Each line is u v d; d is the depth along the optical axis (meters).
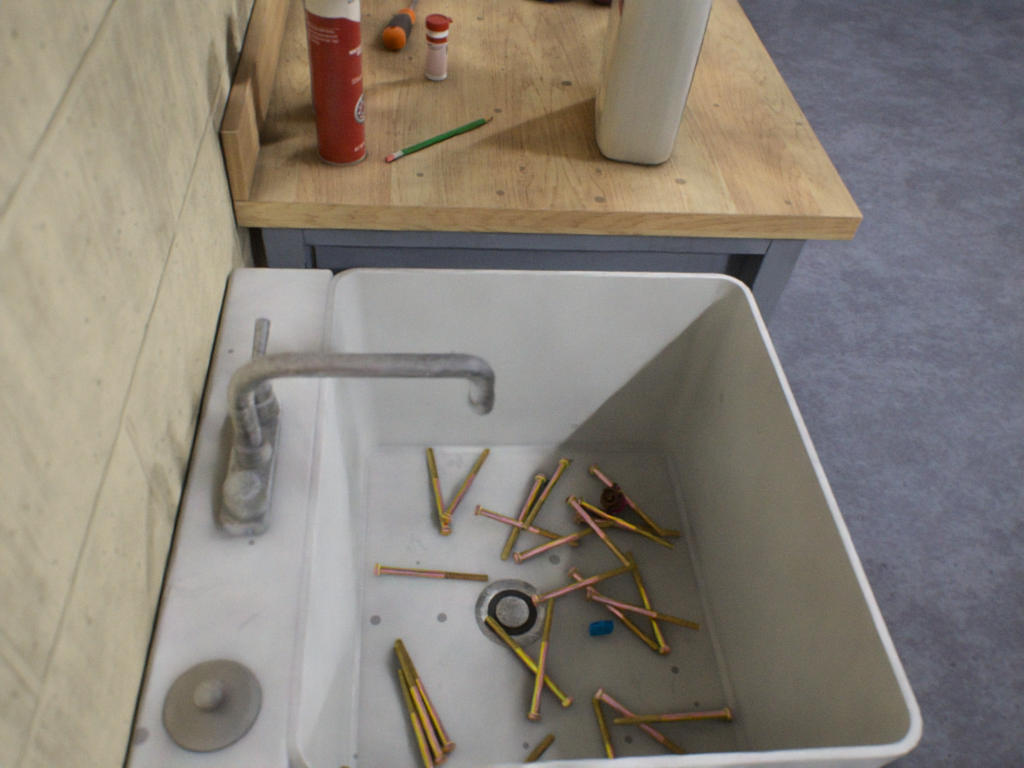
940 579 1.756
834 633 0.776
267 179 0.992
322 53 0.918
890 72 3.292
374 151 1.050
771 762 0.630
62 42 0.491
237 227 1.000
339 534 0.891
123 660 0.599
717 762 0.626
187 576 0.689
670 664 1.001
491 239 1.067
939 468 1.959
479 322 1.026
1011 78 3.347
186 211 0.769
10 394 0.427
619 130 1.040
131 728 0.617
